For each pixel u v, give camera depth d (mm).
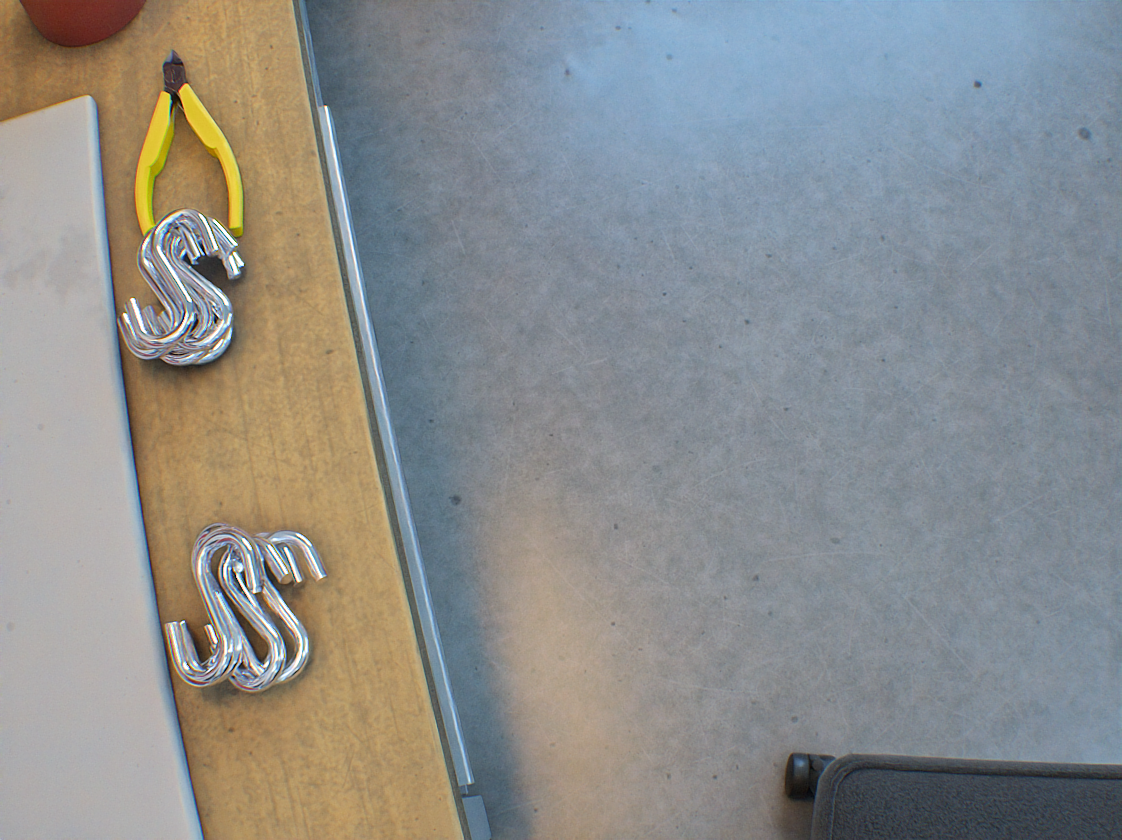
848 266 1516
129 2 565
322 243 544
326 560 505
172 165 555
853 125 1572
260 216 547
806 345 1488
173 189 551
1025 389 1475
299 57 572
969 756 1354
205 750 483
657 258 1517
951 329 1495
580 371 1477
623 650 1388
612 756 1356
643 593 1406
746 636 1393
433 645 783
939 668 1382
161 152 548
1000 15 1627
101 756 470
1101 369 1483
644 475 1443
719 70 1592
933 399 1470
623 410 1464
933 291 1509
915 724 1365
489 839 1277
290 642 496
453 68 1591
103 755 470
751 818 1337
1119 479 1444
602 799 1343
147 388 525
